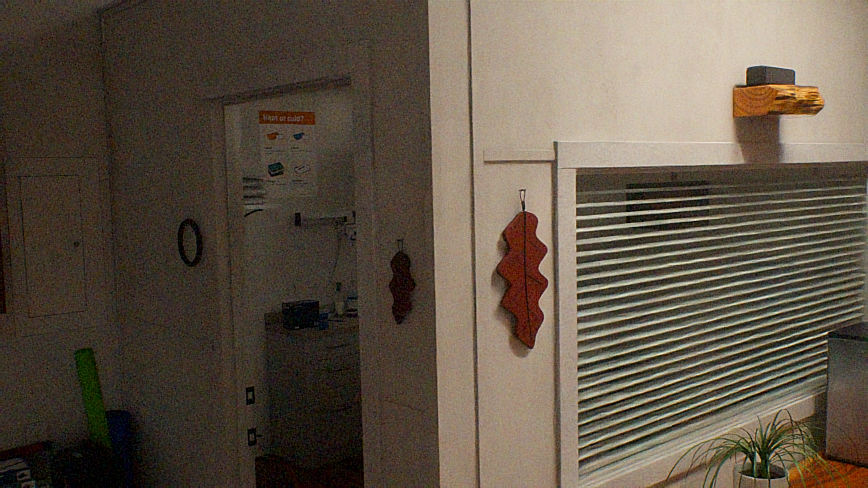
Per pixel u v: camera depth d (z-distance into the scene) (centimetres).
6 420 313.8
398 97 192.6
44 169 317.8
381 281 202.9
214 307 272.6
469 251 194.1
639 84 233.5
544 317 212.4
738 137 269.4
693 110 251.7
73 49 322.8
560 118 212.6
